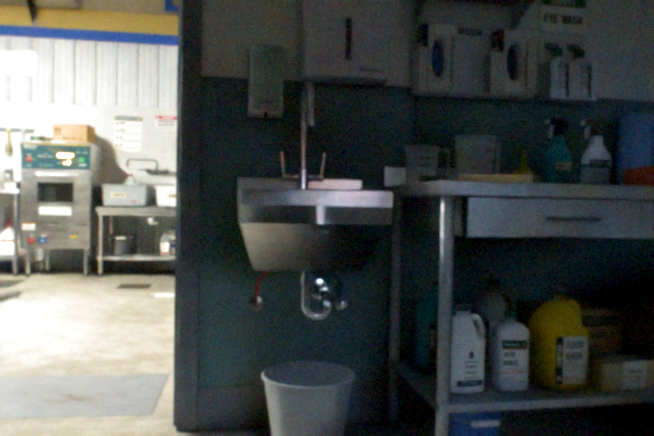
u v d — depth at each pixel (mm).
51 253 6685
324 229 1735
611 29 2307
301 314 2117
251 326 2086
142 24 6787
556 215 1654
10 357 2961
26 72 6580
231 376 2078
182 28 2009
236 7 2052
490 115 2226
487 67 2197
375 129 2149
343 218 1725
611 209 1684
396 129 2163
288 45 2086
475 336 1730
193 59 2018
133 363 2899
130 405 2290
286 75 2088
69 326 3723
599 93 2304
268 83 2065
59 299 4732
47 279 5915
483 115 2221
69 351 3104
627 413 2299
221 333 2068
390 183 2140
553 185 1646
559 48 2198
